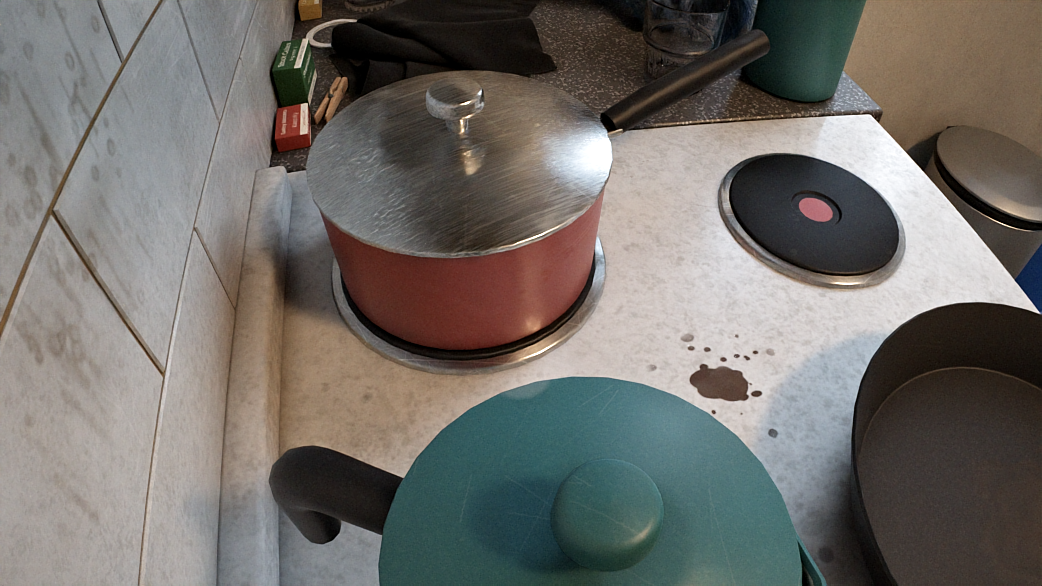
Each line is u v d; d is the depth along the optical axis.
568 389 0.164
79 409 0.189
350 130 0.379
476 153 0.352
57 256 0.188
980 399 0.361
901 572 0.292
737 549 0.132
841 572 0.306
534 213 0.333
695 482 0.142
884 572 0.255
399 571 0.132
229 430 0.328
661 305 0.428
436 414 0.372
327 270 0.447
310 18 0.724
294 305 0.426
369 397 0.379
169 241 0.291
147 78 0.278
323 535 0.191
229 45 0.429
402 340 0.397
